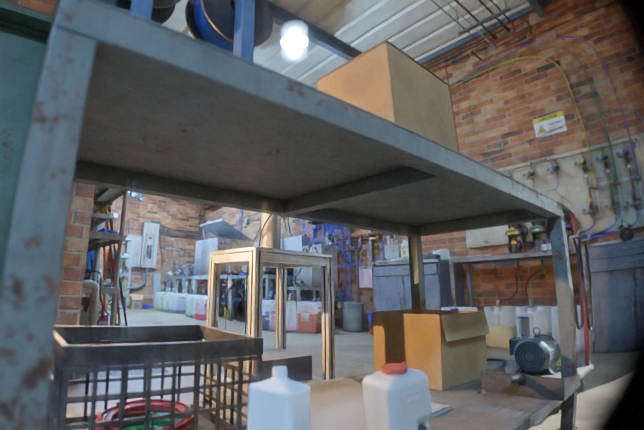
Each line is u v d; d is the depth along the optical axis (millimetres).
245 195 1274
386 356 1396
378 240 4926
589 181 3024
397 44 4527
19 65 2084
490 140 3934
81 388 1747
